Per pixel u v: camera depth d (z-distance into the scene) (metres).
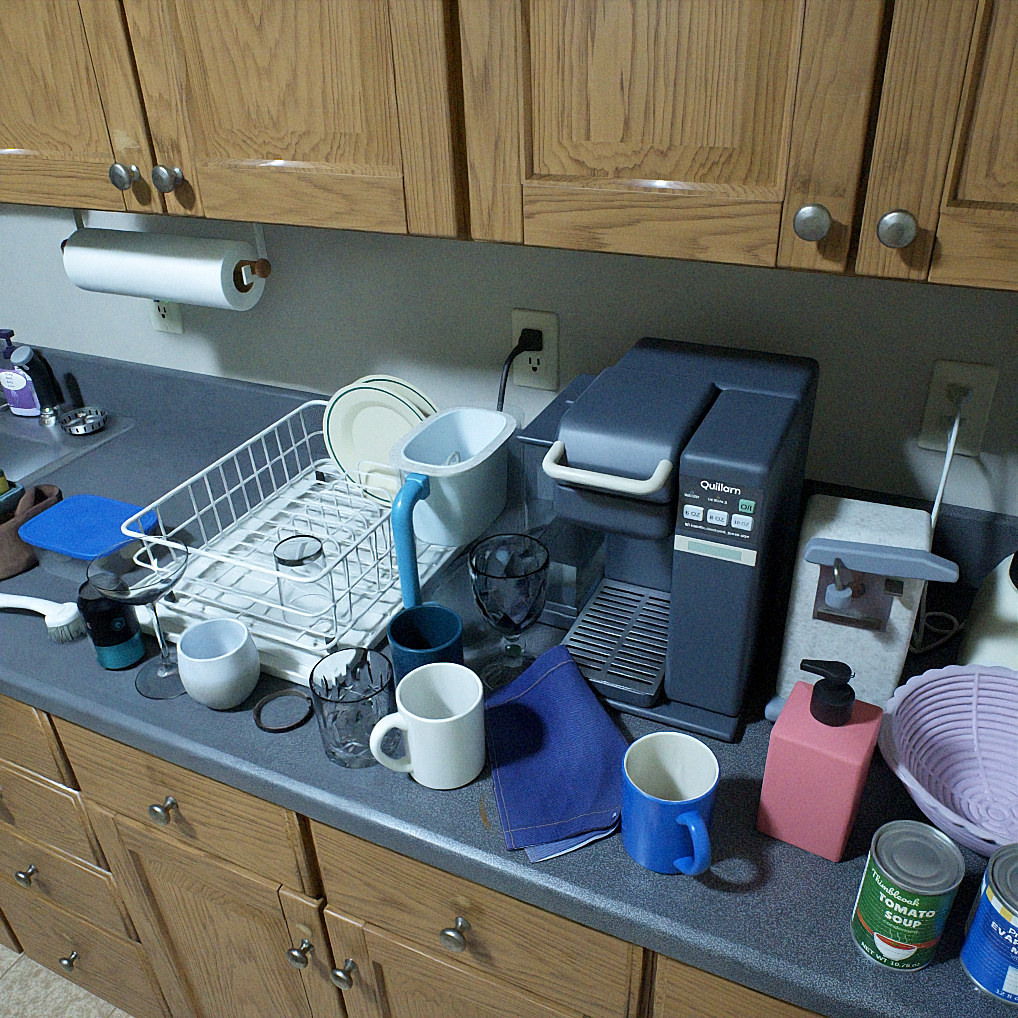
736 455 0.800
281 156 0.926
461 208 0.871
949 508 1.111
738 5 0.678
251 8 0.851
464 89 0.800
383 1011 1.091
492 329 1.284
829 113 0.686
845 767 0.743
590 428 0.859
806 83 0.683
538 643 1.078
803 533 0.859
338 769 0.919
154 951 1.318
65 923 1.430
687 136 0.740
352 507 1.277
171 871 1.167
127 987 1.452
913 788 0.762
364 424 1.253
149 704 1.011
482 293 1.263
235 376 1.548
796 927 0.750
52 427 1.645
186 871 1.132
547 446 0.979
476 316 1.285
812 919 0.755
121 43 0.931
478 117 0.807
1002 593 0.917
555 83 0.766
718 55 0.700
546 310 1.233
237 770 0.928
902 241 0.684
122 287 1.222
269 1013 1.247
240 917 1.132
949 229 0.689
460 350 1.325
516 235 0.847
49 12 0.953
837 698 0.751
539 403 1.310
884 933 0.698
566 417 0.873
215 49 0.889
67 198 1.072
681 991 0.806
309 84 0.864
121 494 1.425
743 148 0.727
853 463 1.151
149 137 0.983
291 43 0.851
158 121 0.960
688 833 0.768
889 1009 0.688
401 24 0.795
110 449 1.564
